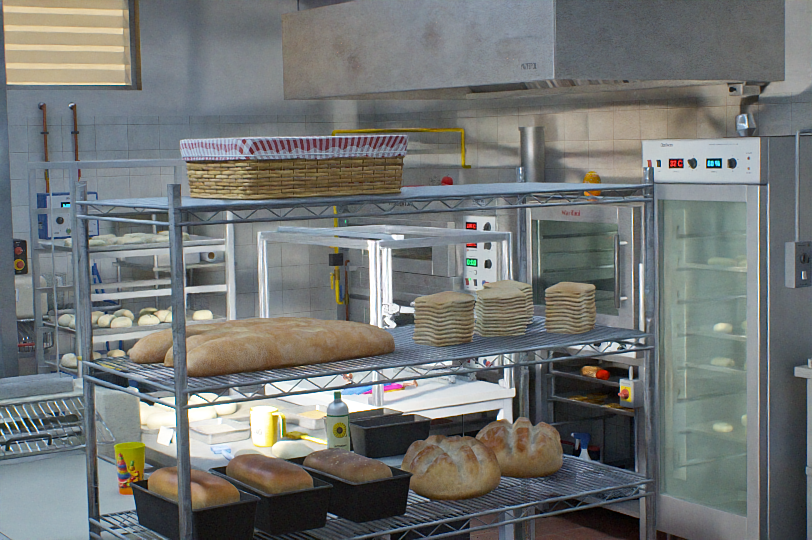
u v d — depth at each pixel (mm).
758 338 5655
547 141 7999
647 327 3329
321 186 2960
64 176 8331
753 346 5679
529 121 8120
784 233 5690
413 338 3229
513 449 3372
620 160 7512
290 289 9191
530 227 6789
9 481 4003
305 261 9239
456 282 7102
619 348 6283
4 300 5448
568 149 7854
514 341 3263
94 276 8286
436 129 8458
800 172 5720
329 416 4105
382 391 5025
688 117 7082
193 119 8753
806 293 5781
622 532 6686
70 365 5407
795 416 5788
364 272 7880
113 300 8541
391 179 3057
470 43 6279
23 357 7815
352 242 5080
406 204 7469
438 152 8530
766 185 5635
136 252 5273
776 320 5695
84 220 3056
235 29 8872
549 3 5817
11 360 5477
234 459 3122
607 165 7598
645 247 3316
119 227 8490
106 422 4308
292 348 2918
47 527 3505
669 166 6000
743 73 6411
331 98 7854
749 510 5753
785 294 5714
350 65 7118
